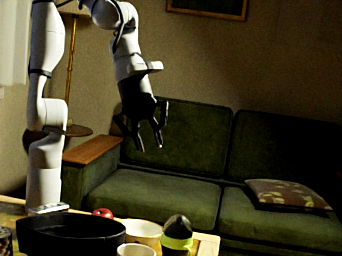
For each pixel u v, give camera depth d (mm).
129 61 1085
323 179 2749
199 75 2993
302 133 2764
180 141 2851
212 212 2276
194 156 2834
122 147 2923
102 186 2399
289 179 2770
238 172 2808
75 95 3135
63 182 2300
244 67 2943
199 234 1349
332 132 2754
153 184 2571
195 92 3014
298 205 2321
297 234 2156
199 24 2940
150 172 2867
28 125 1266
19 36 2085
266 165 2788
